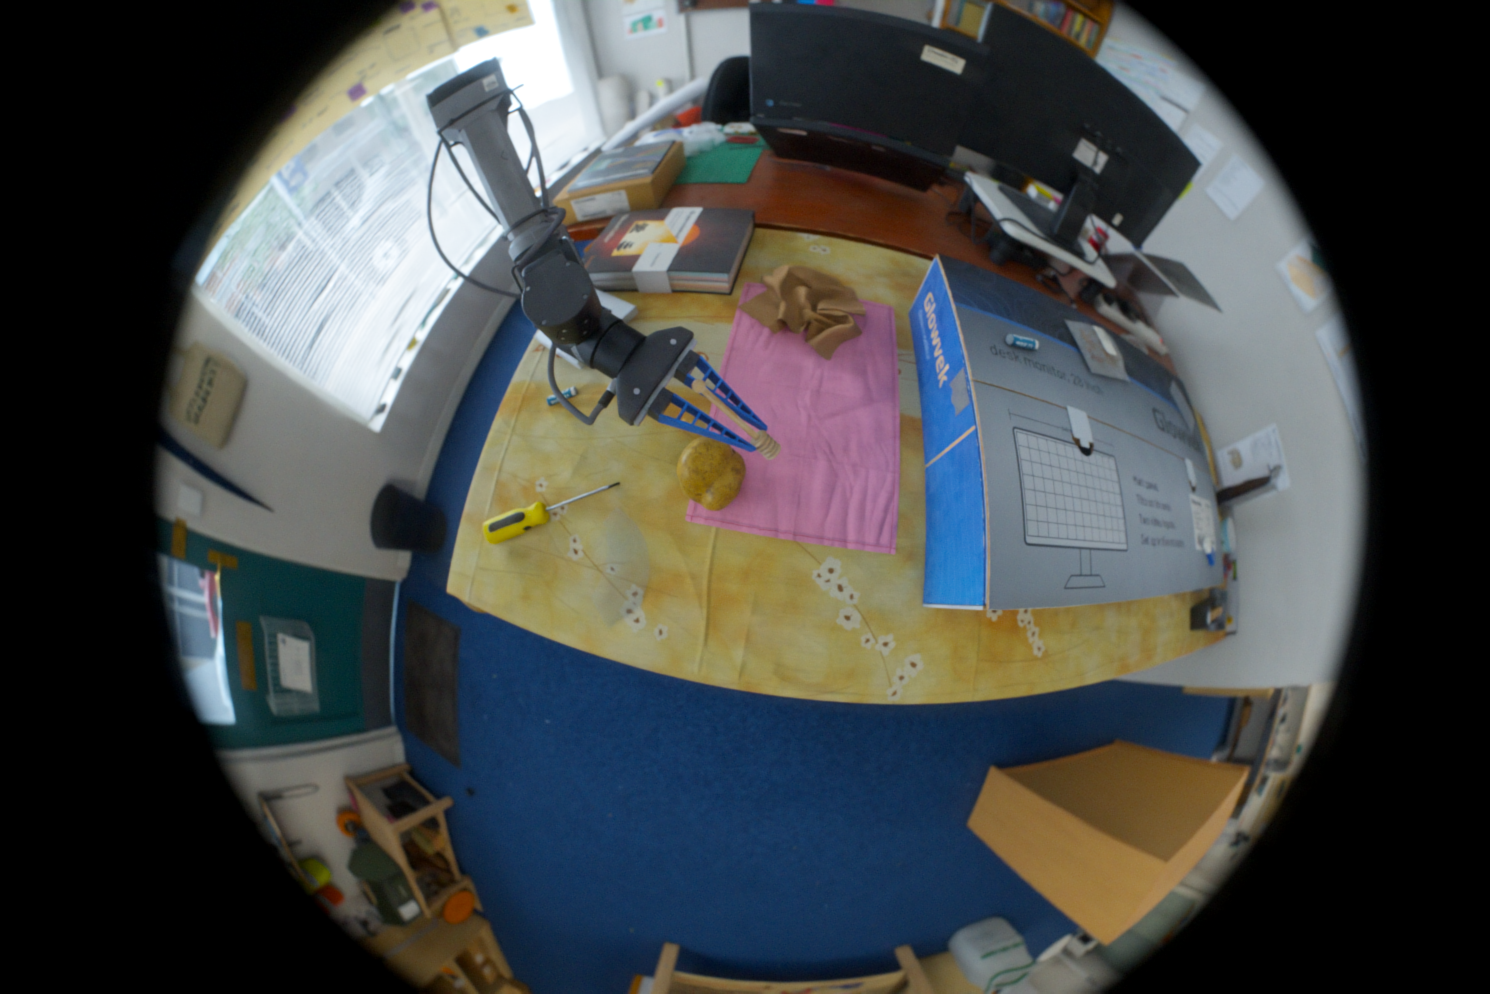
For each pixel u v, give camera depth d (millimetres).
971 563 289
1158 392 338
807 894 722
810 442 434
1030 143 313
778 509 410
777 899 714
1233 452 378
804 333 487
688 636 367
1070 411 307
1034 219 464
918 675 352
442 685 919
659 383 303
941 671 352
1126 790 403
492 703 933
